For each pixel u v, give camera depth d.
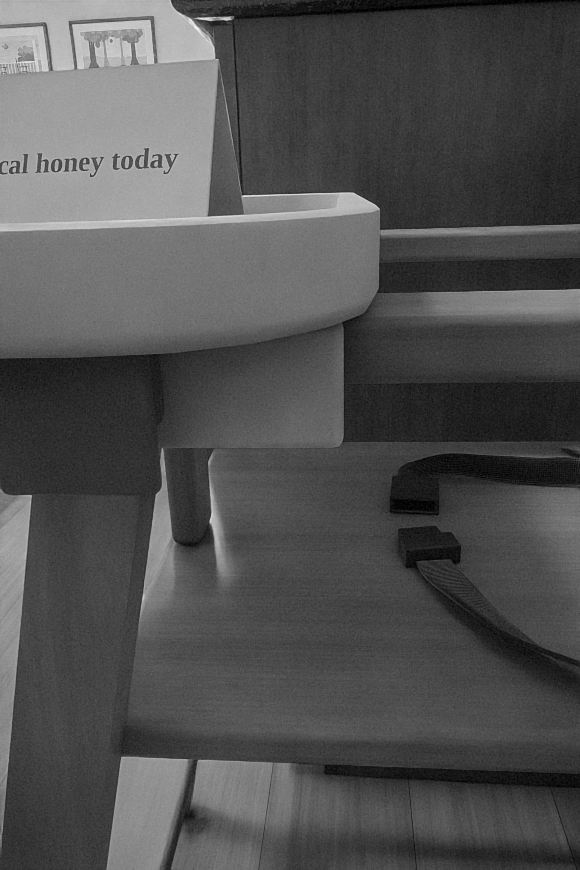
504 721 0.269
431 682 0.291
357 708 0.278
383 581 0.366
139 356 0.162
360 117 0.613
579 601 0.343
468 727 0.267
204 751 0.274
